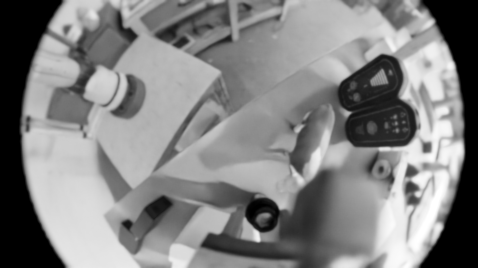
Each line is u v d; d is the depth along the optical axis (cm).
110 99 25.0
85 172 56.0
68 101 39.5
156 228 19.2
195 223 14.4
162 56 37.3
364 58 27.3
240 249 7.2
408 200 19.9
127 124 34.9
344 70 22.0
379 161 17.8
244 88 112.4
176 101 35.3
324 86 21.7
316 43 117.7
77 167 50.2
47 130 10.0
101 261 26.7
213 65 115.7
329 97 21.4
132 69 37.3
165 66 36.8
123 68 37.6
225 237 8.4
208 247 7.1
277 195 19.8
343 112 21.1
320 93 21.5
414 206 16.7
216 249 7.0
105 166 79.4
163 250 18.5
